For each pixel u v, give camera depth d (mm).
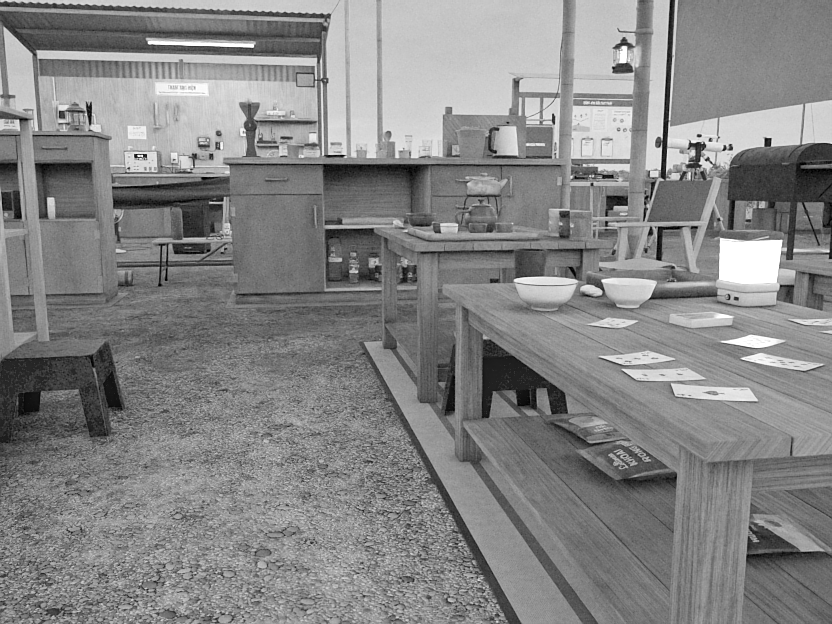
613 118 10660
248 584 1355
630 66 3945
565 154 5068
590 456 1582
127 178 9111
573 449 1696
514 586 1338
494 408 2403
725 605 840
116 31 8861
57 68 9389
